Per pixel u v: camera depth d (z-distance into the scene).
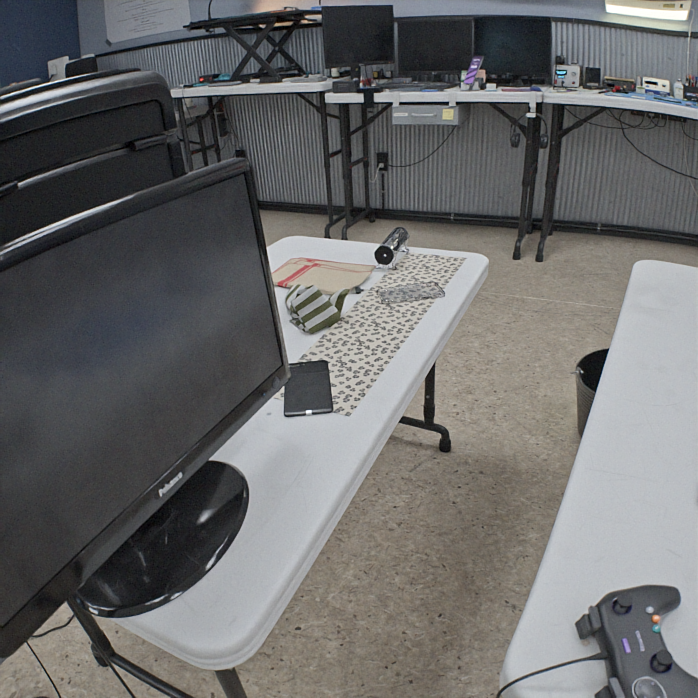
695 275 1.259
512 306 2.551
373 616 1.216
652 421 0.800
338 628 1.194
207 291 0.621
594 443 0.768
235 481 0.725
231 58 3.811
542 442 1.702
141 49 4.064
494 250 3.213
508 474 1.588
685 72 2.692
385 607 1.235
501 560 1.328
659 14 2.567
